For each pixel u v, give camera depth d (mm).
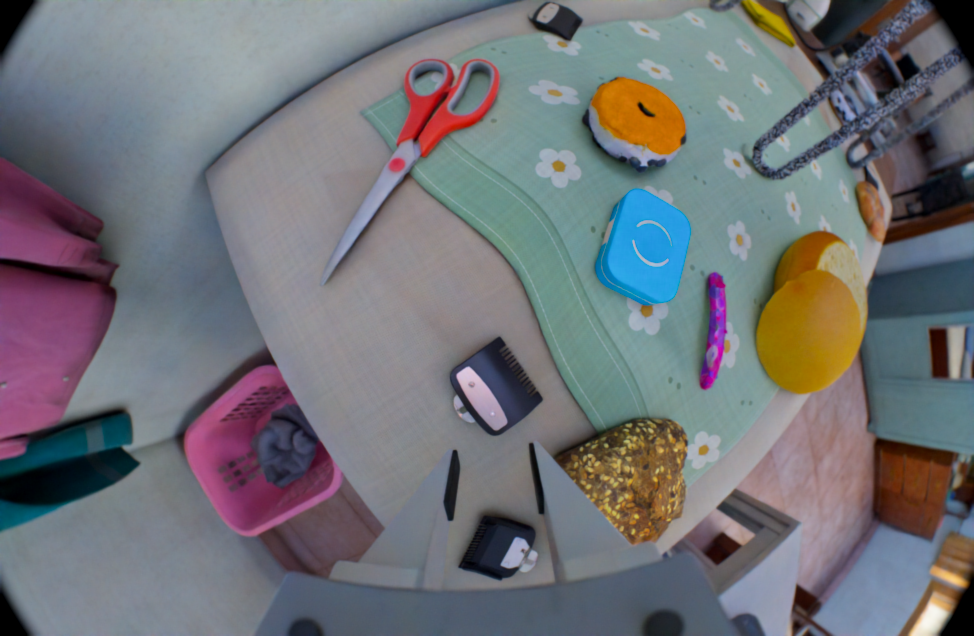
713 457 205
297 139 208
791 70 246
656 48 227
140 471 536
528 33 223
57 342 122
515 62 217
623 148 189
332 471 798
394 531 80
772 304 192
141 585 316
